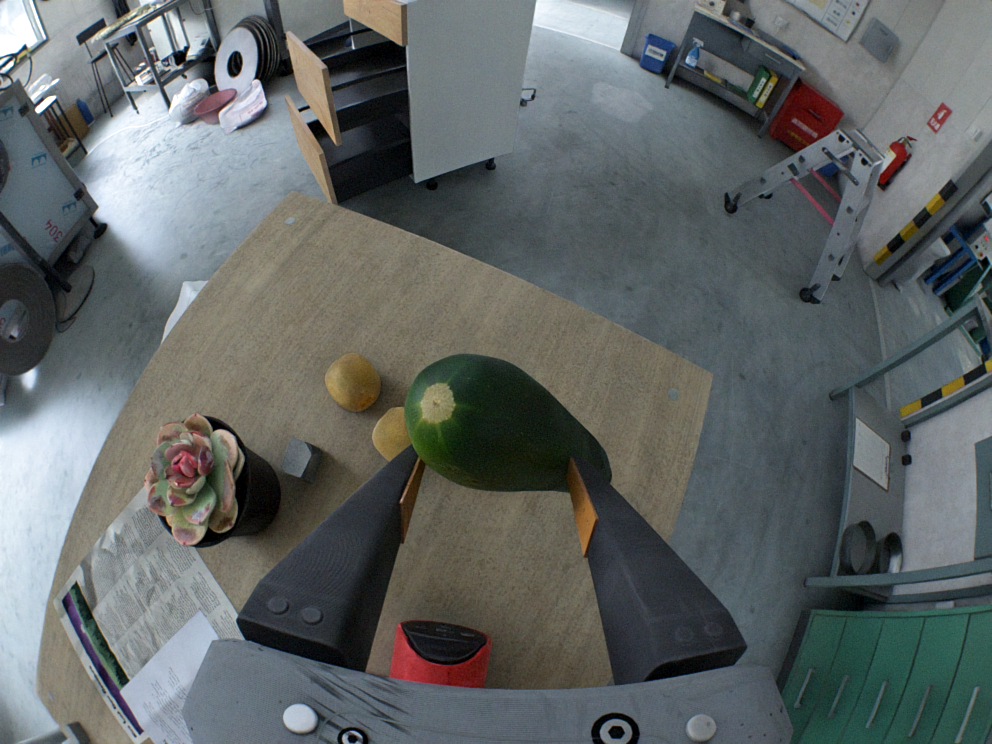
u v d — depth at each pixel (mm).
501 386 122
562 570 308
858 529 887
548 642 280
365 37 1165
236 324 374
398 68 936
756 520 1061
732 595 952
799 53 1694
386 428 306
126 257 1263
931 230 1184
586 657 275
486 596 294
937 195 1022
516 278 428
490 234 1427
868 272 1719
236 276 399
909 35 855
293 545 293
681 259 1487
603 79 2194
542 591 299
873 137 1676
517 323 404
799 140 2128
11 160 545
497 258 1381
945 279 1756
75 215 1076
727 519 1059
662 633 66
